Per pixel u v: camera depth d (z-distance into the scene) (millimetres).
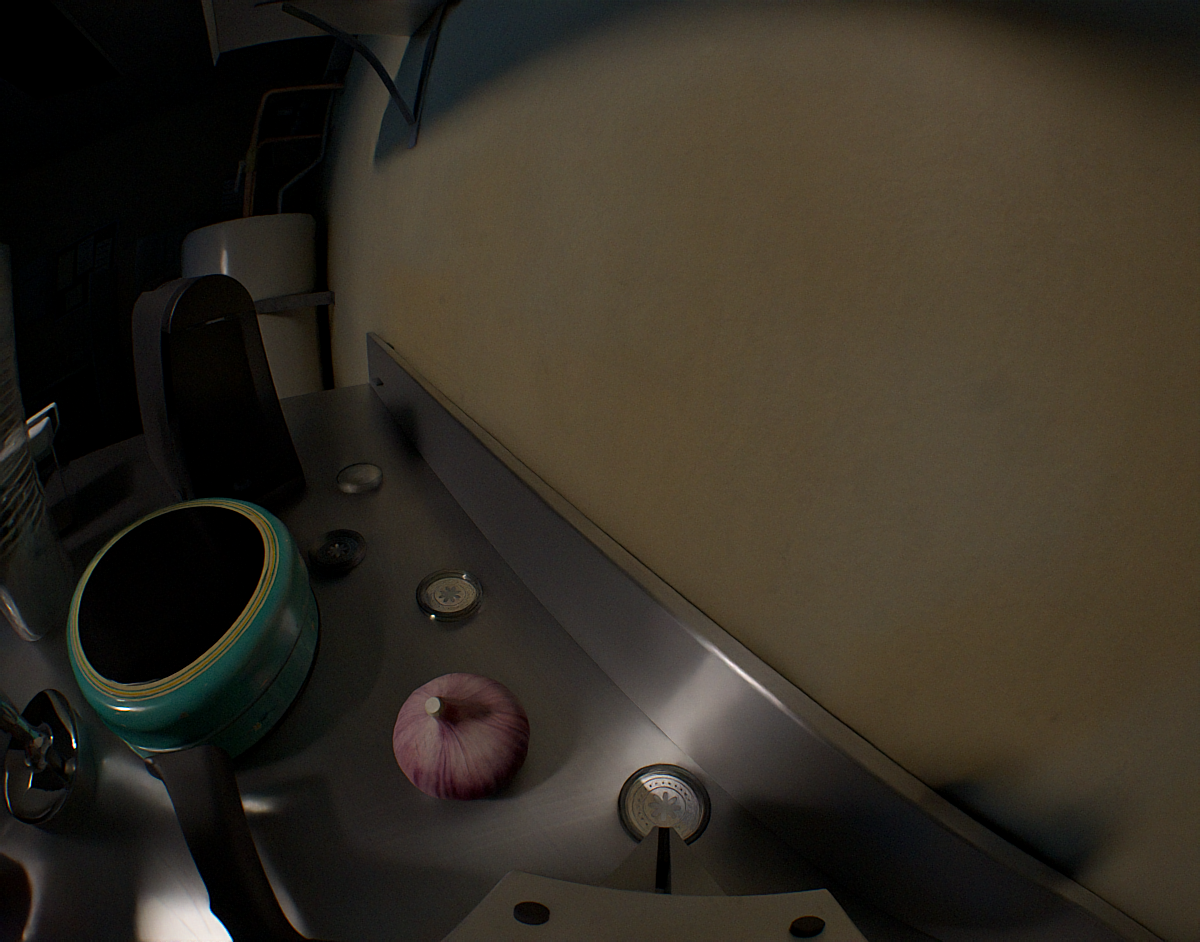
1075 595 65
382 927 89
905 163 78
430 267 344
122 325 1485
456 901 111
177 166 1235
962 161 65
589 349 202
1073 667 63
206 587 157
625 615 200
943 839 82
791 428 133
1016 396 75
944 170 70
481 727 152
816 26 73
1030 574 78
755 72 98
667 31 112
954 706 99
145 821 61
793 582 144
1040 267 59
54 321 855
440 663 218
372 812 137
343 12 194
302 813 123
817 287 113
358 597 246
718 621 178
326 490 339
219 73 836
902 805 98
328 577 255
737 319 138
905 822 97
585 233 184
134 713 83
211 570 168
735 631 171
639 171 150
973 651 94
